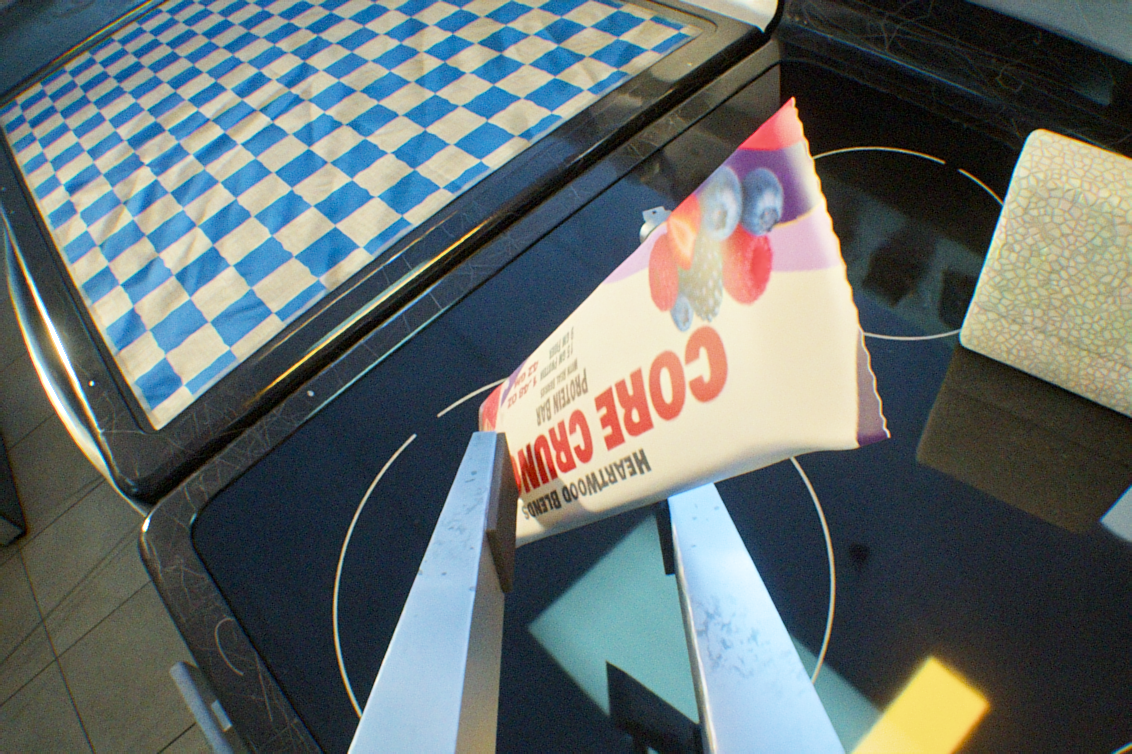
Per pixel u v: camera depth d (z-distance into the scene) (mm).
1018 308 324
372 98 608
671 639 310
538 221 477
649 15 613
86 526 1530
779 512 336
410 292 469
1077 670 267
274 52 701
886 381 366
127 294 515
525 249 465
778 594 313
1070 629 277
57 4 1007
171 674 430
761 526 333
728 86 531
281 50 701
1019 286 315
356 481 386
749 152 97
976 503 319
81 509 1561
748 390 94
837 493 336
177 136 641
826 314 87
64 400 592
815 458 348
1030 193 278
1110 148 418
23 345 1955
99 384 464
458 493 146
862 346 83
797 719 91
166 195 584
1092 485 311
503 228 495
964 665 279
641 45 585
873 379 81
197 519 389
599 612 323
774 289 92
